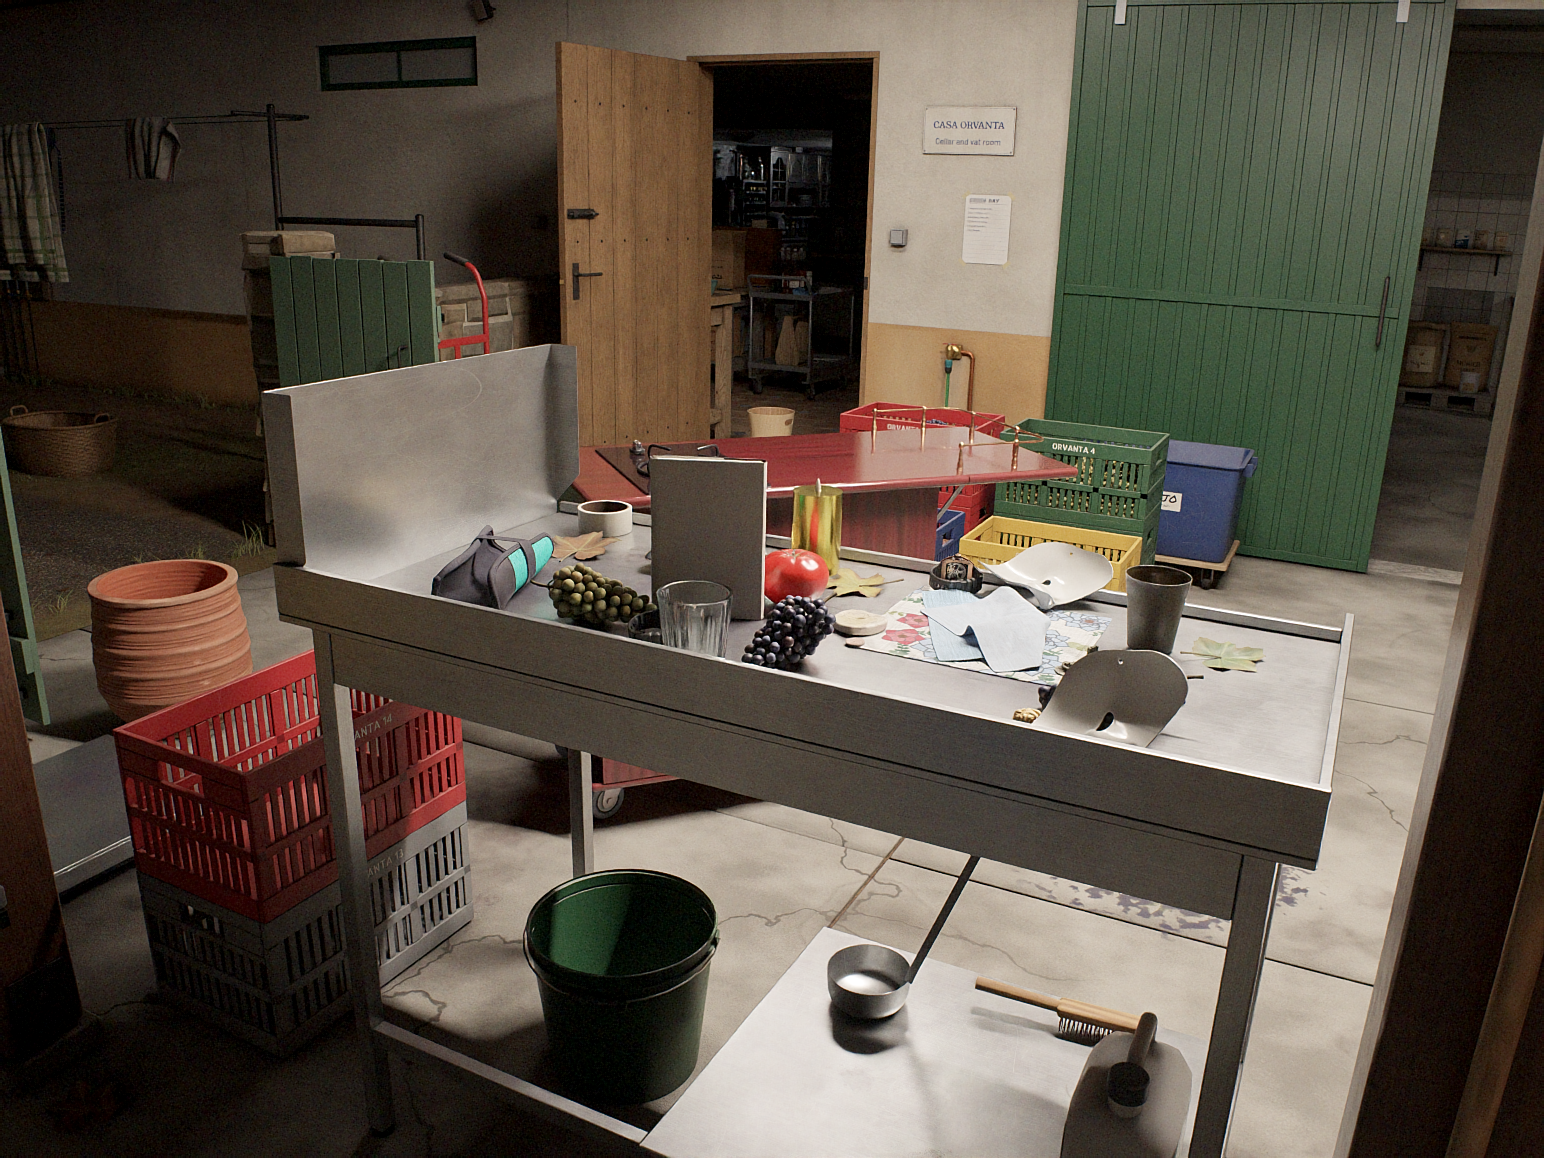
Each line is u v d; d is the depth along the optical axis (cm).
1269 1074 206.2
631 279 563.3
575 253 529.3
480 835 277.5
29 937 189.9
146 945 231.9
